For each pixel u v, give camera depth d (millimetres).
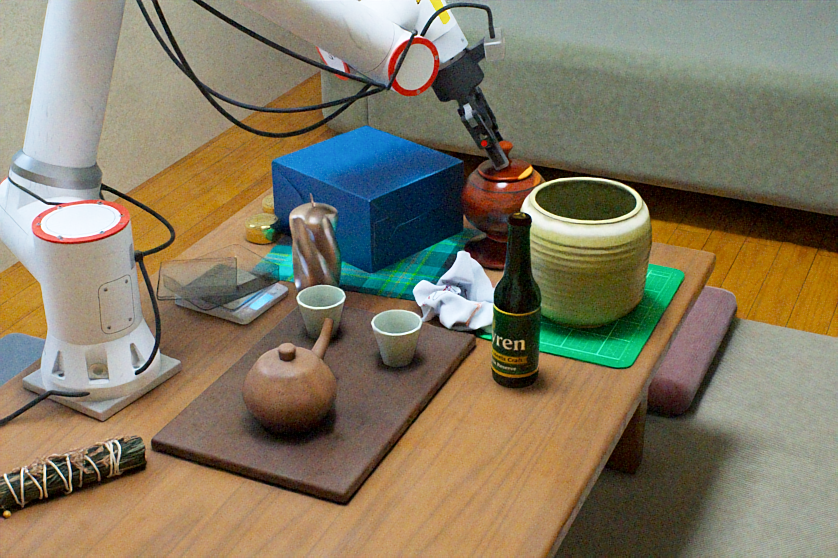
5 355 2284
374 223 1883
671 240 2831
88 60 1593
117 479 1485
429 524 1410
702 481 2059
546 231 1696
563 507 1434
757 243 2815
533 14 2953
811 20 2899
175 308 1835
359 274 1919
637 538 1937
